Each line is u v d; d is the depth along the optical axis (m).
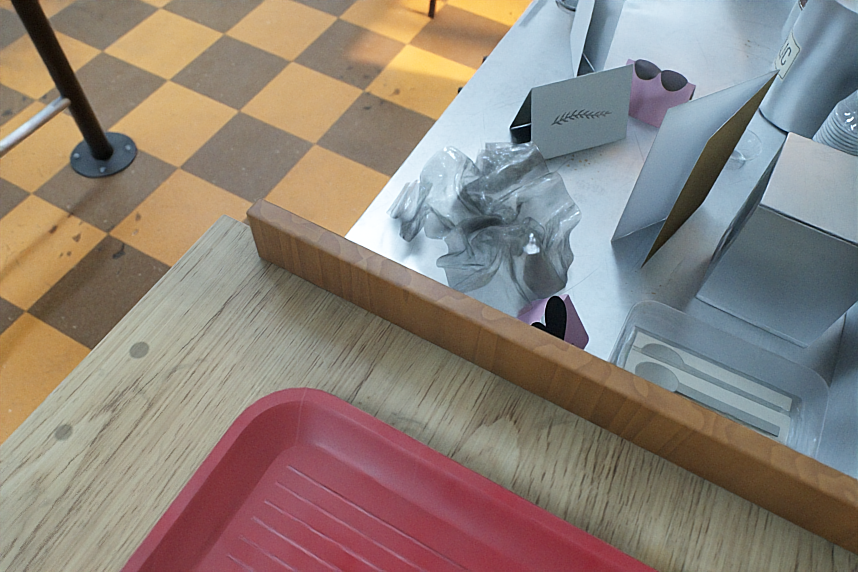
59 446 0.426
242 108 2.231
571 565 0.376
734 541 0.407
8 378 1.654
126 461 0.422
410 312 0.457
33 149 2.093
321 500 0.400
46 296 1.792
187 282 0.499
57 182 2.020
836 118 0.781
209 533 0.386
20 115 2.176
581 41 0.948
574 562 0.375
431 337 0.469
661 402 0.398
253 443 0.408
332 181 2.061
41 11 1.671
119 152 2.085
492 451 0.434
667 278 0.788
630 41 1.043
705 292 0.757
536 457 0.433
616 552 0.372
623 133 0.913
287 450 0.417
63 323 1.747
